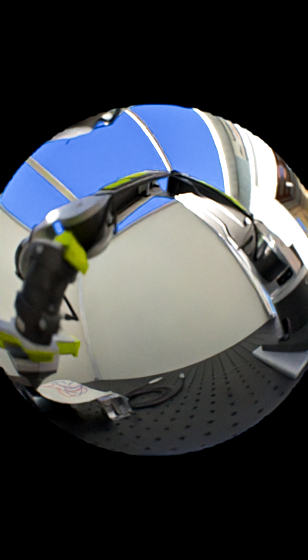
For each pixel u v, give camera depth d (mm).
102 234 145
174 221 663
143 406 137
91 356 553
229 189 2333
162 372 423
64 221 102
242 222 139
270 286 142
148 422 81
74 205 112
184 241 594
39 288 77
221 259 493
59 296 99
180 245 595
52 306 90
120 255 728
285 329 97
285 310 96
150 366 451
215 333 409
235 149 1059
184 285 523
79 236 121
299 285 74
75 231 114
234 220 155
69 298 652
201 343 416
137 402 167
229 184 2180
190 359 407
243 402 53
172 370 414
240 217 138
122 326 567
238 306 405
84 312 698
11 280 273
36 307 73
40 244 73
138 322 544
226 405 67
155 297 554
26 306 63
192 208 223
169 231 651
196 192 194
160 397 171
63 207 114
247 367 137
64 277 101
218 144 1105
